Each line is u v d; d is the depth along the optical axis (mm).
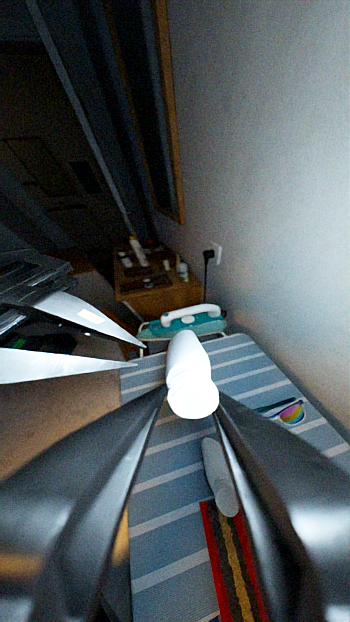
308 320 264
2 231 1228
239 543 181
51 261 106
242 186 273
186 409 64
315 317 249
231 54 199
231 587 162
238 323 549
